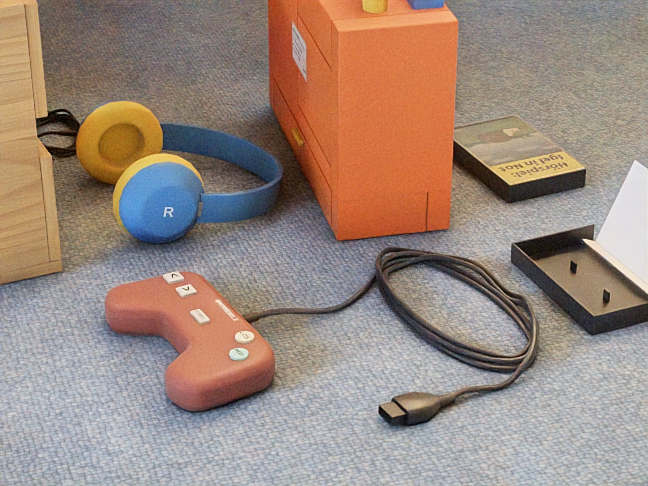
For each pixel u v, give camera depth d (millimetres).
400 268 1189
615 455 996
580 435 1014
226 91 1459
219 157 1330
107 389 1057
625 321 1119
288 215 1260
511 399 1047
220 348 1054
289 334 1114
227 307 1098
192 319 1085
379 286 1160
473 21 1602
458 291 1162
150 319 1100
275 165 1287
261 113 1420
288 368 1078
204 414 1033
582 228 1211
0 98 1105
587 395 1051
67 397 1049
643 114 1417
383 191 1208
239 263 1197
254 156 1313
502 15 1616
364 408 1039
